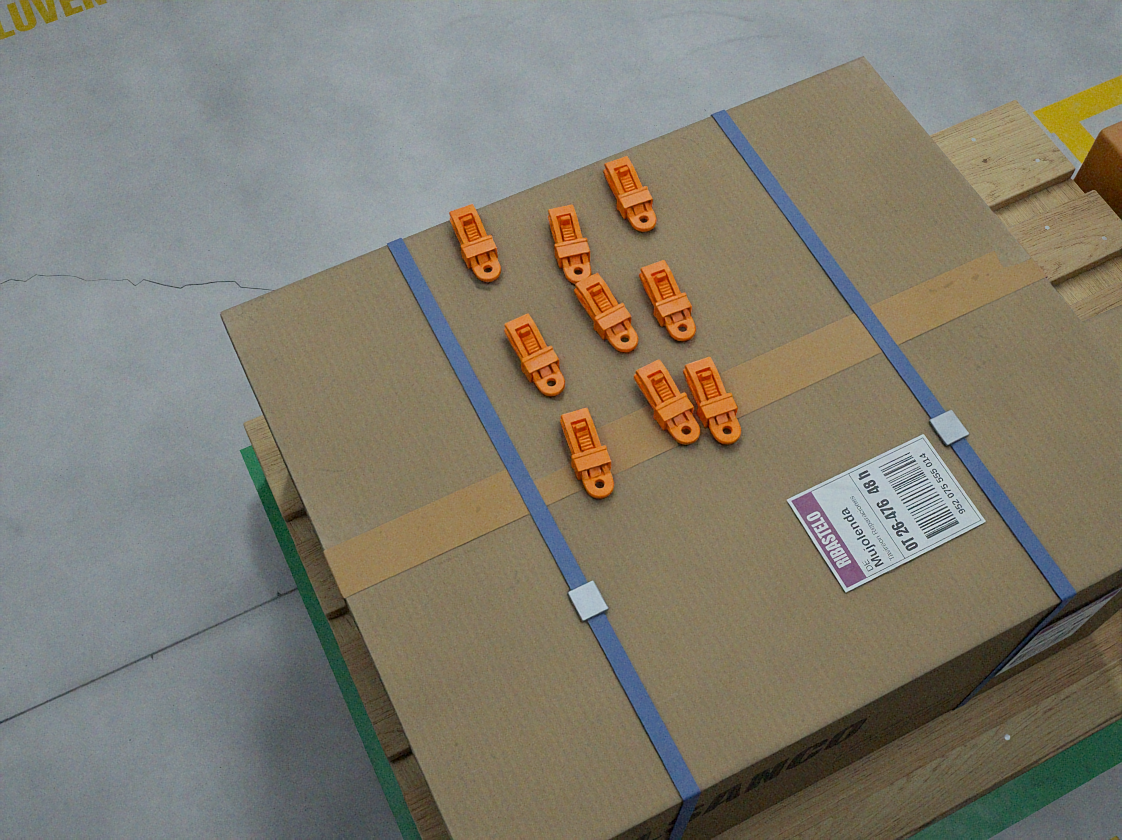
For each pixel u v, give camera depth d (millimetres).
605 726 1055
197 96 2045
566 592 1111
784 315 1245
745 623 1097
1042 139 1810
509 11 2130
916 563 1122
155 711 1571
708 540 1133
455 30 2110
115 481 1720
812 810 1371
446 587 1113
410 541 1133
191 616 1629
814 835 1358
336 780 1530
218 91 2049
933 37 2098
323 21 2121
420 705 1064
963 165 1788
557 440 1180
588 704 1064
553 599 1108
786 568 1120
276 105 2034
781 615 1100
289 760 1542
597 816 1020
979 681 1308
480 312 1249
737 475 1163
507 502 1150
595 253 1281
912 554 1124
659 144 1347
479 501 1151
